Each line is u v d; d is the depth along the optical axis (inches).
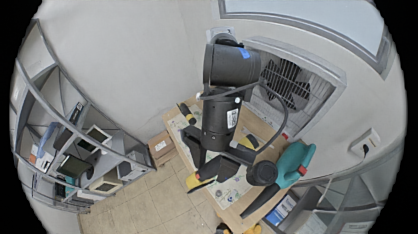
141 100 38.25
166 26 27.16
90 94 23.41
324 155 12.47
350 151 7.07
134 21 20.55
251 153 6.36
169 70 38.23
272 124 17.34
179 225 28.70
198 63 39.70
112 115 33.05
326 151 11.88
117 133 36.74
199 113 25.55
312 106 10.00
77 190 18.71
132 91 33.82
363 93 4.06
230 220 11.22
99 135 27.34
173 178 42.57
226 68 4.38
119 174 34.72
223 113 5.23
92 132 24.87
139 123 43.56
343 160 8.45
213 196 14.13
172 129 23.97
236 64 4.29
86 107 20.94
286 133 15.10
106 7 12.57
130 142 45.85
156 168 46.43
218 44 4.55
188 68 42.57
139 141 47.61
